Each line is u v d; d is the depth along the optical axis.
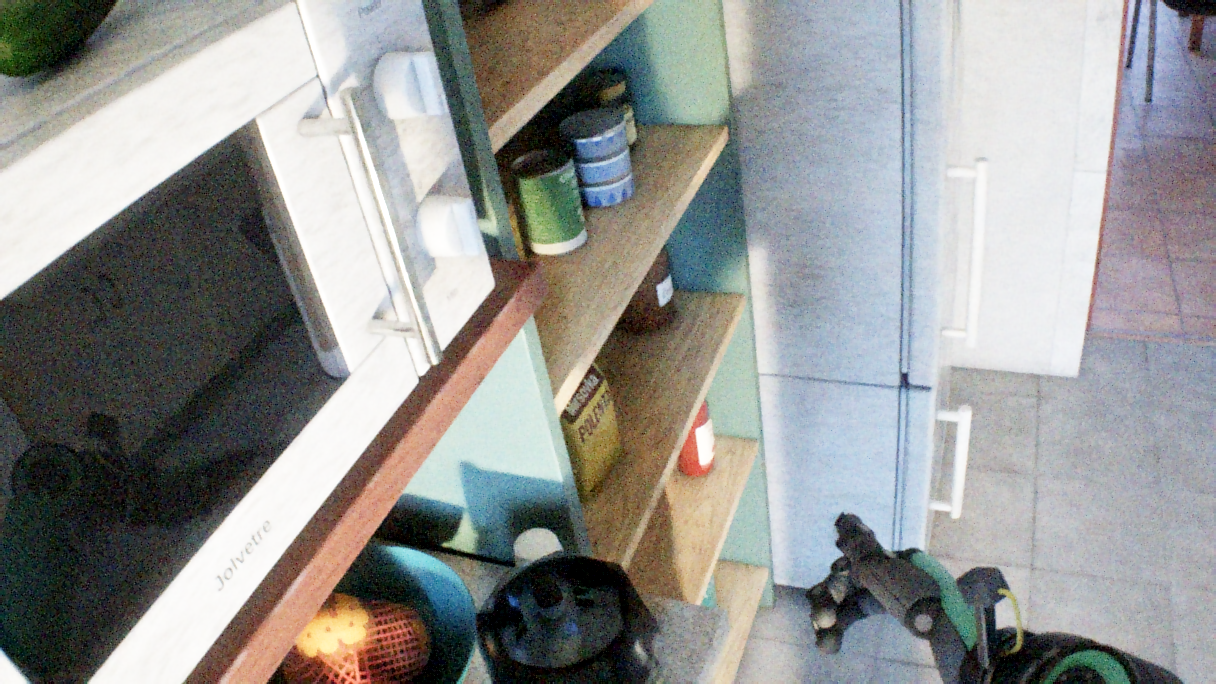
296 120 0.480
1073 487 2.108
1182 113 3.584
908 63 1.268
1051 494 2.105
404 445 0.586
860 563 0.661
